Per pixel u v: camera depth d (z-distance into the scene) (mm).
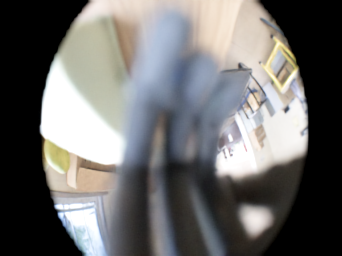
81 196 149
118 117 50
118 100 51
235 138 2982
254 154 1627
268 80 949
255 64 685
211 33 50
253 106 1212
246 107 1429
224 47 62
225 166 9038
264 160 1479
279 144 1135
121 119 55
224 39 53
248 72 584
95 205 272
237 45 521
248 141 1838
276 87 831
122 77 61
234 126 2958
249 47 481
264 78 921
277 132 1243
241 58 667
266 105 1305
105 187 208
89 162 165
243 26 286
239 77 663
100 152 60
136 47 52
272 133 1522
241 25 288
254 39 346
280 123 1059
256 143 1544
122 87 53
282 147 966
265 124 1894
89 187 129
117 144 57
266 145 1670
